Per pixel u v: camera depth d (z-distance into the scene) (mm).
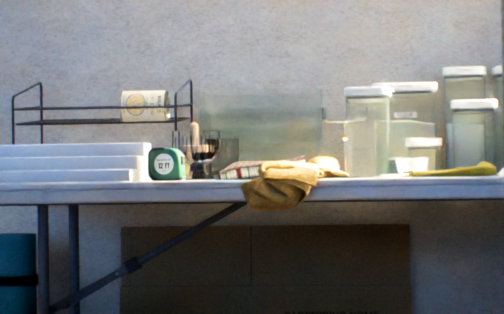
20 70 3774
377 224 3661
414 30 3667
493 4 3647
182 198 2938
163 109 3403
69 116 3758
